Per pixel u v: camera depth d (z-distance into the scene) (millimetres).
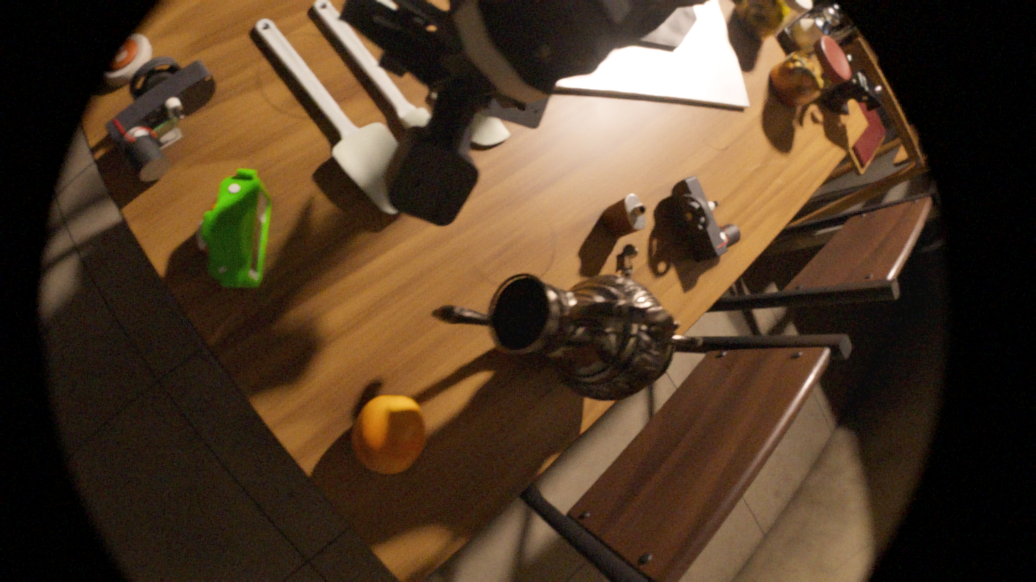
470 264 426
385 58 255
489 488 413
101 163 319
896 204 649
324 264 381
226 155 359
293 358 366
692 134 544
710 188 545
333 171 390
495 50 171
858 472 1402
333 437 371
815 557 1252
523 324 333
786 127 619
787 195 601
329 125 392
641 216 446
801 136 632
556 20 156
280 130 376
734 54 581
